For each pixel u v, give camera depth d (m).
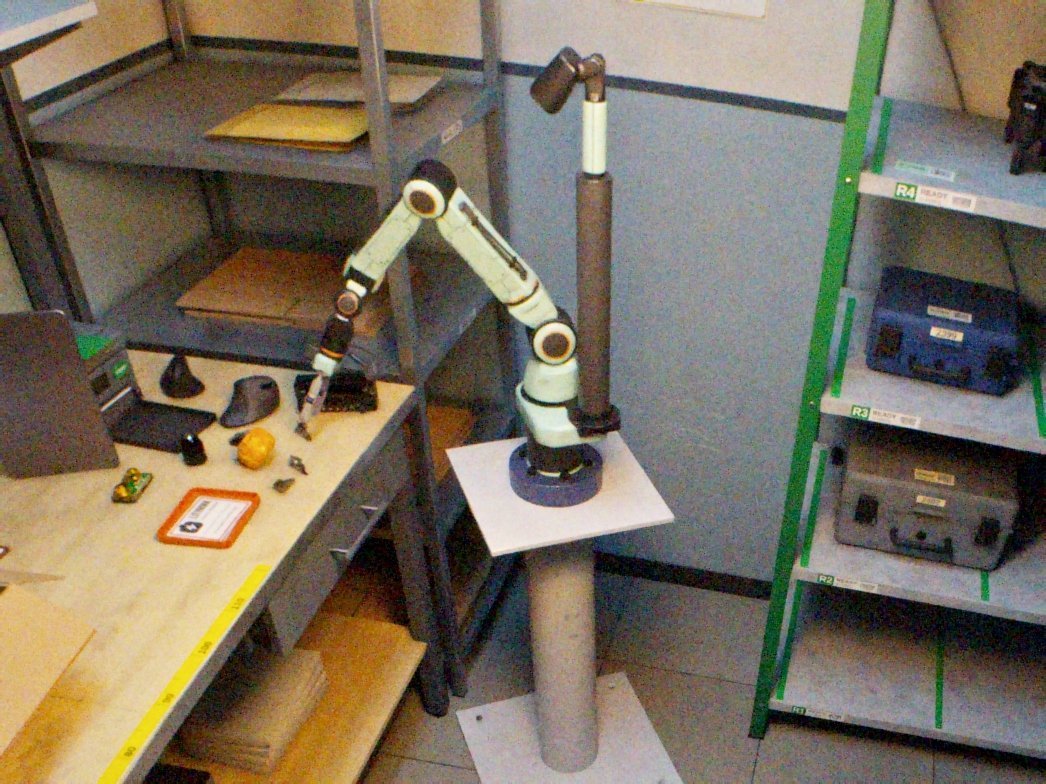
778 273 2.143
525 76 1.883
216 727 1.894
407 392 1.768
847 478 2.034
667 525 2.711
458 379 2.440
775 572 2.102
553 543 1.693
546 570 1.876
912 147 1.611
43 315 1.318
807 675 2.477
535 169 2.026
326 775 1.951
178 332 1.837
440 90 1.836
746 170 1.982
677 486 2.610
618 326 2.285
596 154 1.286
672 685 2.594
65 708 1.201
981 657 2.605
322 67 1.897
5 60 1.353
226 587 1.379
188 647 1.295
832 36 1.769
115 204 1.824
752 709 2.573
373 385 1.679
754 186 2.005
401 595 2.468
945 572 2.147
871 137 1.620
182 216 2.040
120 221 1.851
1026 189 1.538
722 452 2.514
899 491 2.035
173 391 1.659
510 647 2.614
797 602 2.657
